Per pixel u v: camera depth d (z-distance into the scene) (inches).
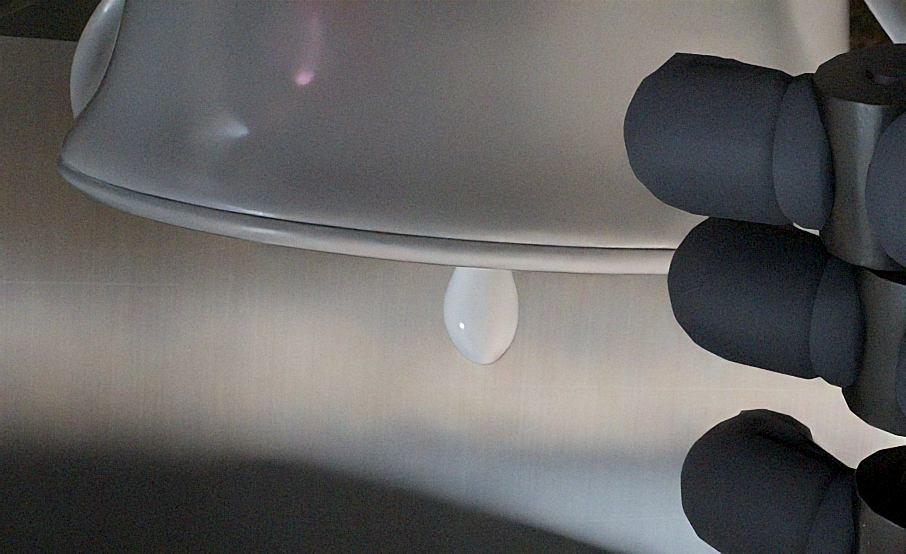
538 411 32.64
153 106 7.72
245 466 31.48
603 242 7.34
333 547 32.21
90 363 30.43
